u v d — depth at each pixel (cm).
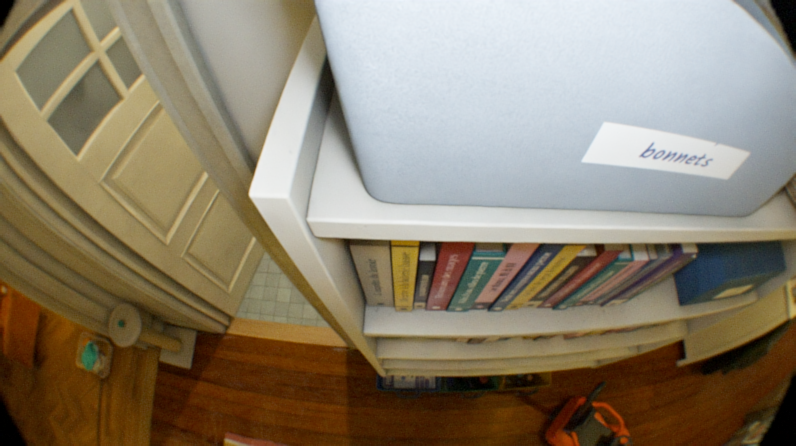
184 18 29.3
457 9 8.5
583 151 13.7
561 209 19.0
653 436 166.3
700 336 171.5
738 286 38.5
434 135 13.6
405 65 10.5
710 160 12.7
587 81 10.2
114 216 111.0
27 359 166.0
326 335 219.4
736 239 19.0
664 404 177.3
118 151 106.1
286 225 18.8
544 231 18.9
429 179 16.5
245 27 31.6
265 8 29.8
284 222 18.5
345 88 11.9
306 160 19.0
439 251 31.1
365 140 14.3
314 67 21.1
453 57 10.1
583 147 13.4
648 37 8.0
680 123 11.1
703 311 44.3
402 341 72.6
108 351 197.3
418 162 15.3
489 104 11.8
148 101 114.2
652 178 14.9
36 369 183.7
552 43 9.1
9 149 57.2
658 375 189.5
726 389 169.2
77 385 186.1
